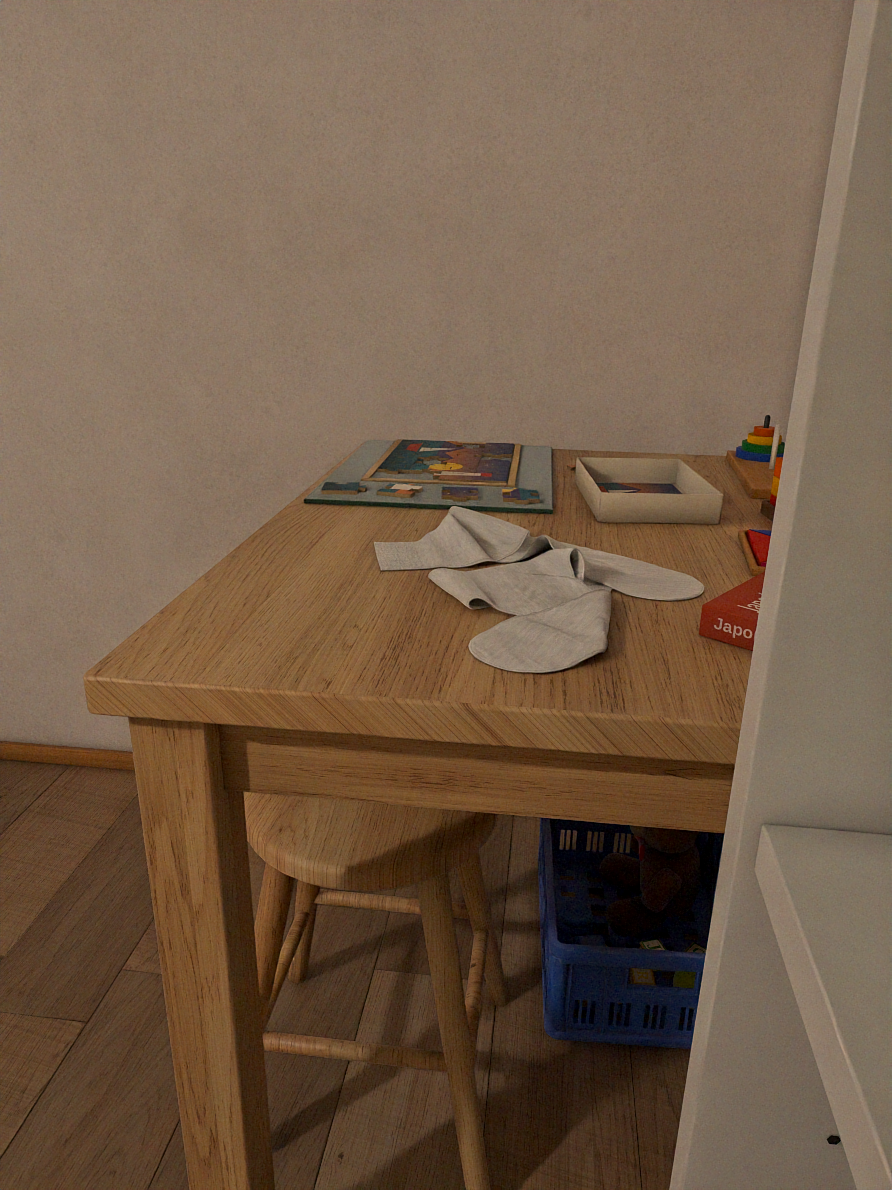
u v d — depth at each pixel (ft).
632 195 4.384
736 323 4.536
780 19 4.049
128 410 5.112
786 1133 1.025
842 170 0.682
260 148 4.520
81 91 4.530
